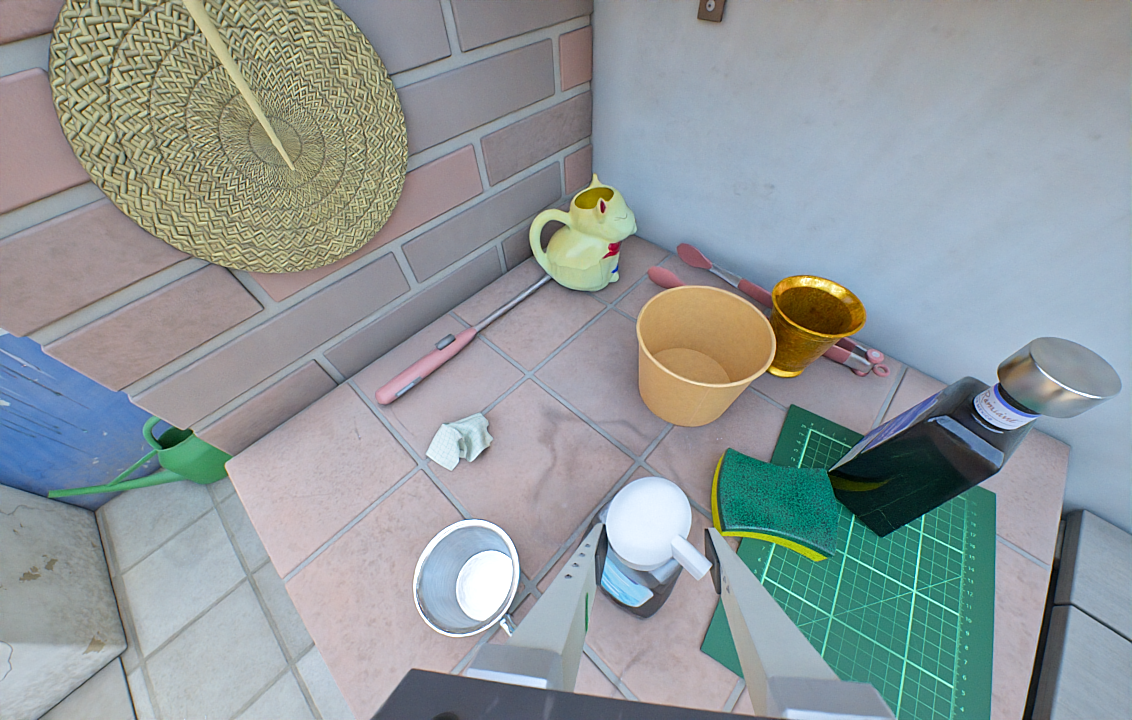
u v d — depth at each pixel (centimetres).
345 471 35.8
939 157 29.1
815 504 29.2
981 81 25.2
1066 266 27.7
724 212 45.0
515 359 43.1
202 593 104.7
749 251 45.8
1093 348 29.3
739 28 32.9
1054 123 24.0
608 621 27.7
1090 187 24.6
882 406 37.6
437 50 31.5
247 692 90.9
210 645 97.1
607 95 46.0
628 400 39.2
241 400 35.6
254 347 33.6
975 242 30.7
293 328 35.3
